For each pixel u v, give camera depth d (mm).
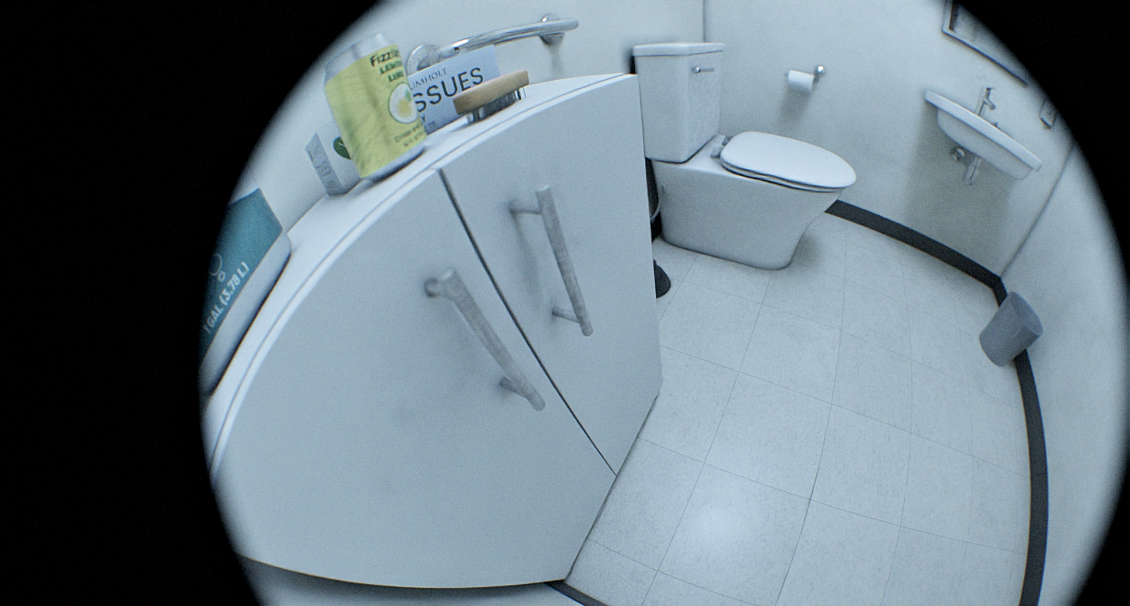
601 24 496
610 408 580
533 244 264
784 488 799
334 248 113
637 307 545
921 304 1138
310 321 101
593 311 411
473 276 213
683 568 705
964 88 584
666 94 722
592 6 432
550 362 356
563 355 378
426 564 223
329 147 131
